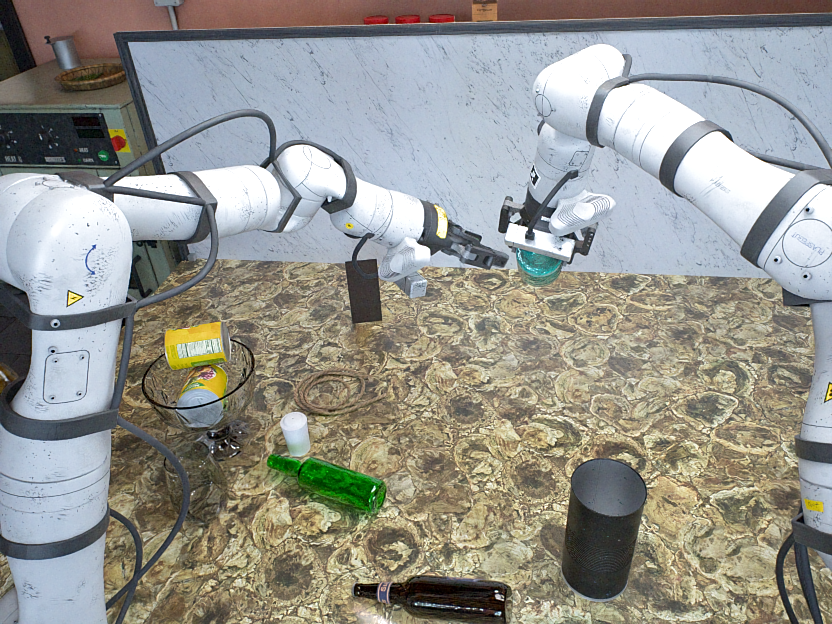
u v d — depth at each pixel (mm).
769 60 1358
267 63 1530
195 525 1118
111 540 1102
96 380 536
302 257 1832
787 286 526
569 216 822
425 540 1067
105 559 1072
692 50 1371
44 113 1888
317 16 2148
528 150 1551
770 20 1300
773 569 991
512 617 952
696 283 1641
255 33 1477
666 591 972
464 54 1448
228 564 1051
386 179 1653
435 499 1134
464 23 1405
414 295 892
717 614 938
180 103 1623
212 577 1033
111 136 1894
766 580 977
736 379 1342
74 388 521
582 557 924
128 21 2266
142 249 2115
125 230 513
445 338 1512
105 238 493
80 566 591
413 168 1624
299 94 1561
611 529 866
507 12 2042
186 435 1298
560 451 1209
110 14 2263
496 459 1202
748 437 1211
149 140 1680
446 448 1231
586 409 1295
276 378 1427
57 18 2304
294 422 1199
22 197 476
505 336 1505
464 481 1163
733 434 1219
